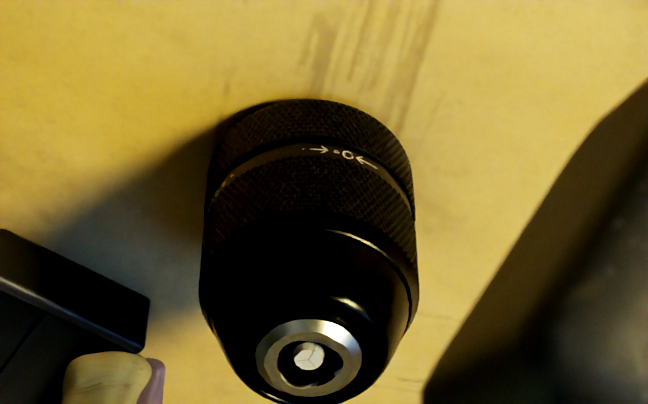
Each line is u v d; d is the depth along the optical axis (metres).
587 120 0.321
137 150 0.325
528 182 0.330
